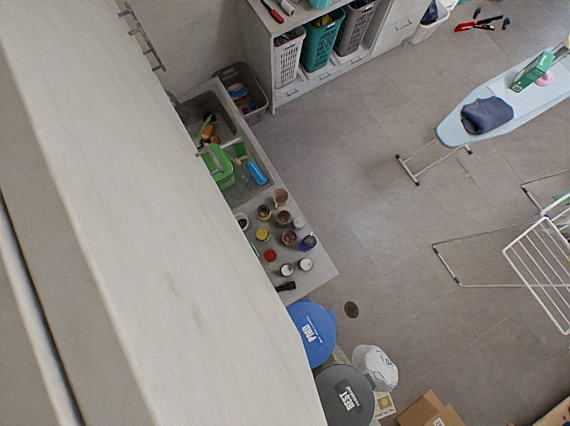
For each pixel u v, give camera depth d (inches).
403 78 102.30
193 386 3.18
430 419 68.49
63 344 2.48
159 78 82.30
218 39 81.05
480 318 82.64
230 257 11.19
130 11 26.98
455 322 82.35
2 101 3.07
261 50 74.75
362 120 98.08
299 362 13.99
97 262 2.74
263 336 8.77
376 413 76.41
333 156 94.76
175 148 13.35
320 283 50.23
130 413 2.36
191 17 70.70
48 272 2.63
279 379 7.59
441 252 87.24
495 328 81.99
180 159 12.92
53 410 2.28
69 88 4.51
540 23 108.84
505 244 87.93
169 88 87.75
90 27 9.23
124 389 2.40
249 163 53.02
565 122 98.43
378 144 95.92
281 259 51.20
